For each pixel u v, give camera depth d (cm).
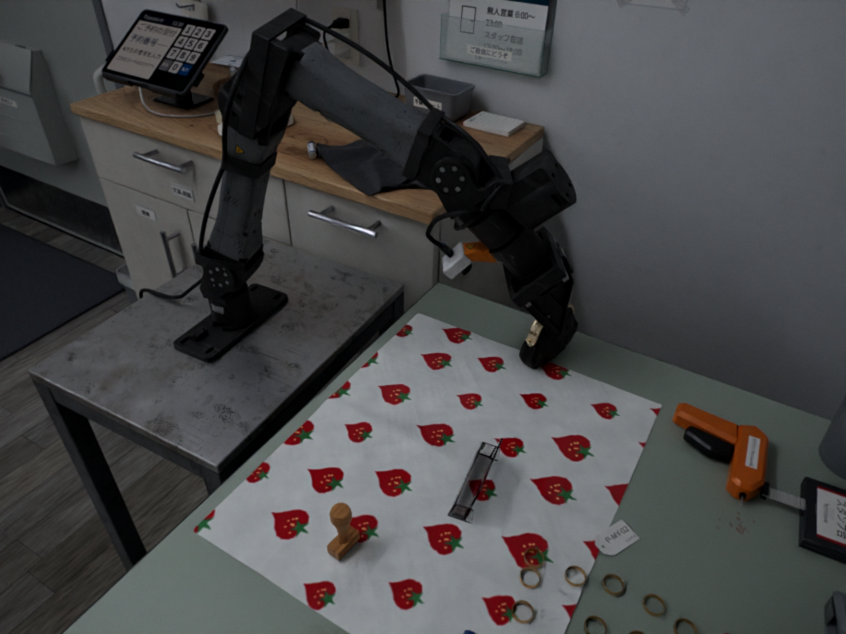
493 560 64.3
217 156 121.6
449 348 90.9
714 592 62.3
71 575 149.5
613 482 72.6
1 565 151.1
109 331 96.7
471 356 89.6
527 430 78.6
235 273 88.7
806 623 60.0
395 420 79.1
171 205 140.2
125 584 61.4
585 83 126.5
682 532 67.6
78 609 143.1
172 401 85.2
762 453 73.2
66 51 208.0
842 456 72.6
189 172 130.7
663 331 146.9
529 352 85.3
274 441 76.3
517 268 77.5
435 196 106.7
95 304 233.3
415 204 104.2
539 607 60.4
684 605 61.1
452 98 130.7
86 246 267.1
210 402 85.2
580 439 77.5
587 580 62.9
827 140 110.1
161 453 83.0
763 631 59.3
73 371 89.3
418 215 103.3
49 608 143.1
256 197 82.4
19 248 263.1
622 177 132.7
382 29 143.6
